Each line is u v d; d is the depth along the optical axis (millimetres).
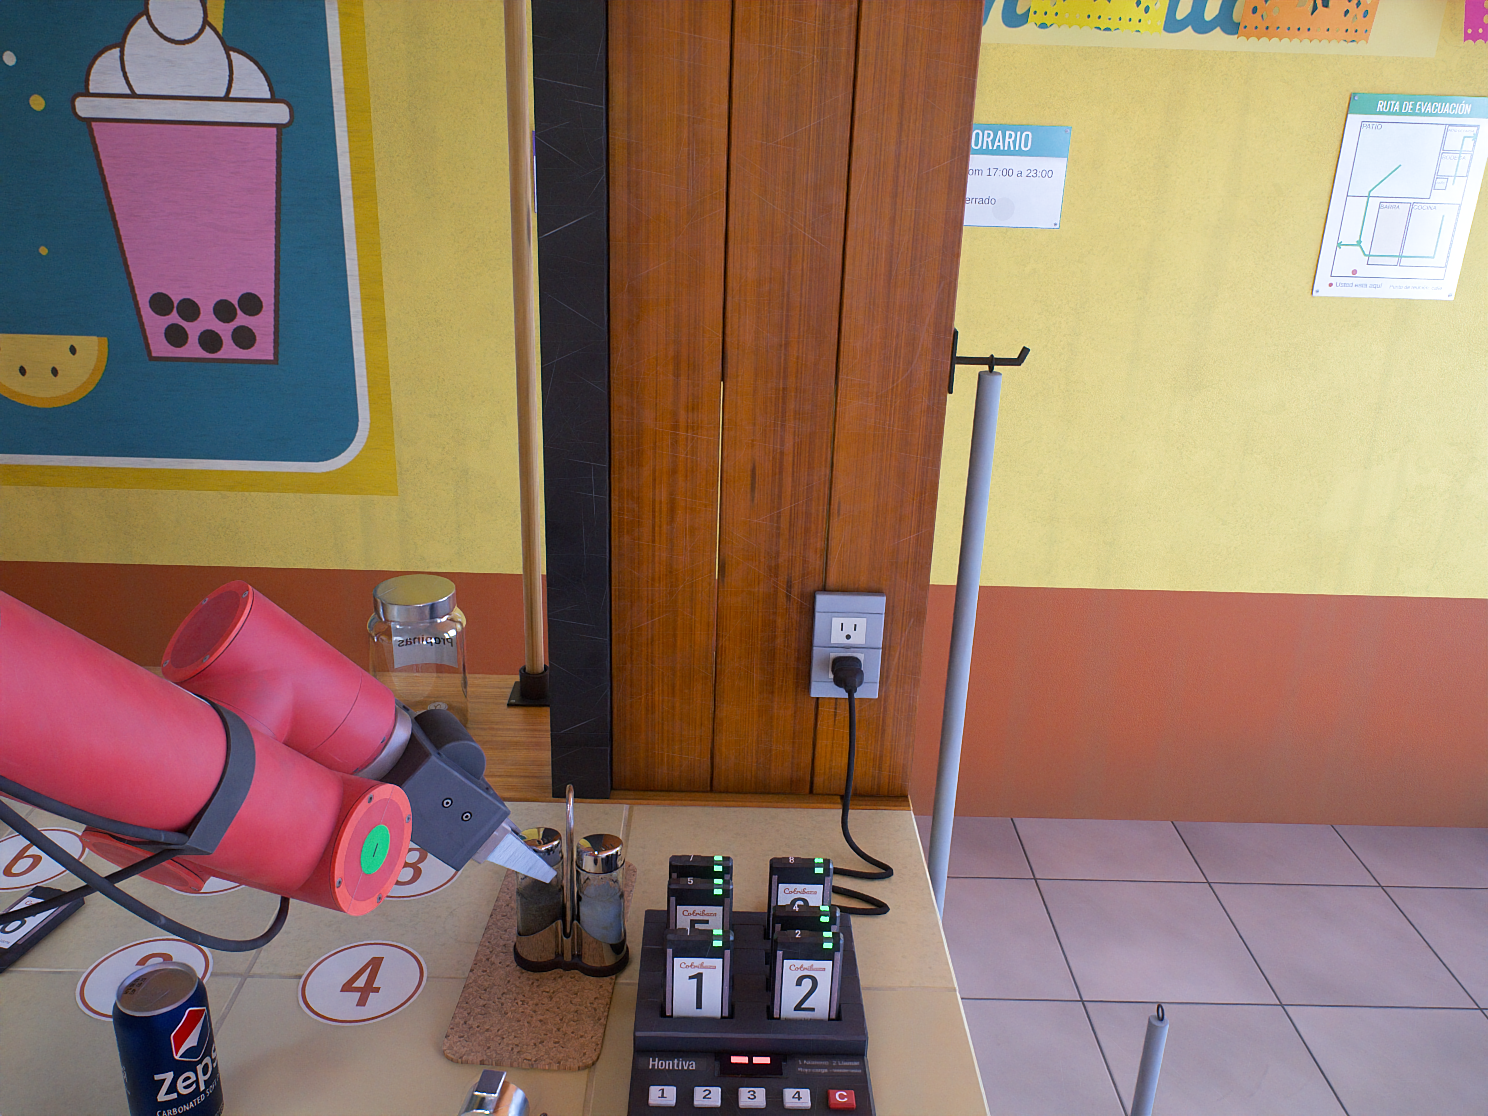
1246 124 2476
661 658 1257
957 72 1058
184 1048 838
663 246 1109
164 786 581
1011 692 2934
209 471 2722
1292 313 2613
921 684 2924
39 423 2680
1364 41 2420
